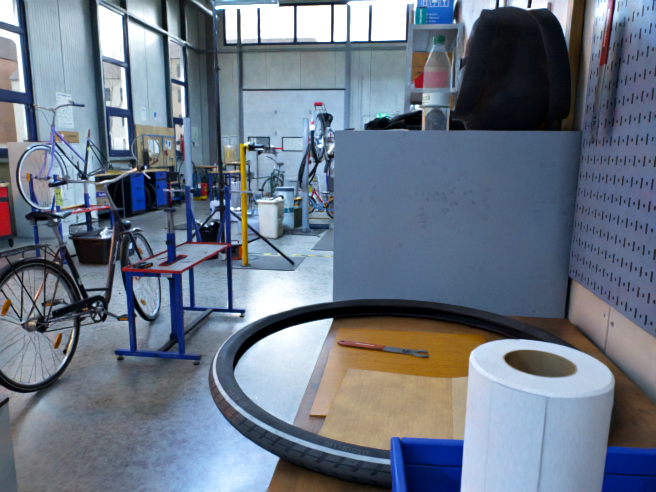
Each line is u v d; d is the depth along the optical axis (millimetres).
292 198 8055
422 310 1258
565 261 1270
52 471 1985
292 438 645
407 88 3761
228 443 2188
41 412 2431
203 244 3778
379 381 875
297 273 5275
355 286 1357
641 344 914
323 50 13885
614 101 1026
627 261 944
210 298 4346
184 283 4832
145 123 11528
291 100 14232
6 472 1753
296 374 2874
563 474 283
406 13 13496
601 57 1026
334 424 739
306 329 3607
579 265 1187
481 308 1321
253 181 14816
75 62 8970
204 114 14730
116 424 2331
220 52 14303
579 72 1279
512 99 1253
